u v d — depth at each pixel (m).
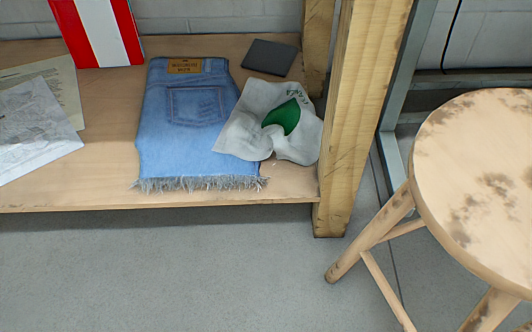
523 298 0.436
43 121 0.979
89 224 1.030
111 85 1.050
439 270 0.961
